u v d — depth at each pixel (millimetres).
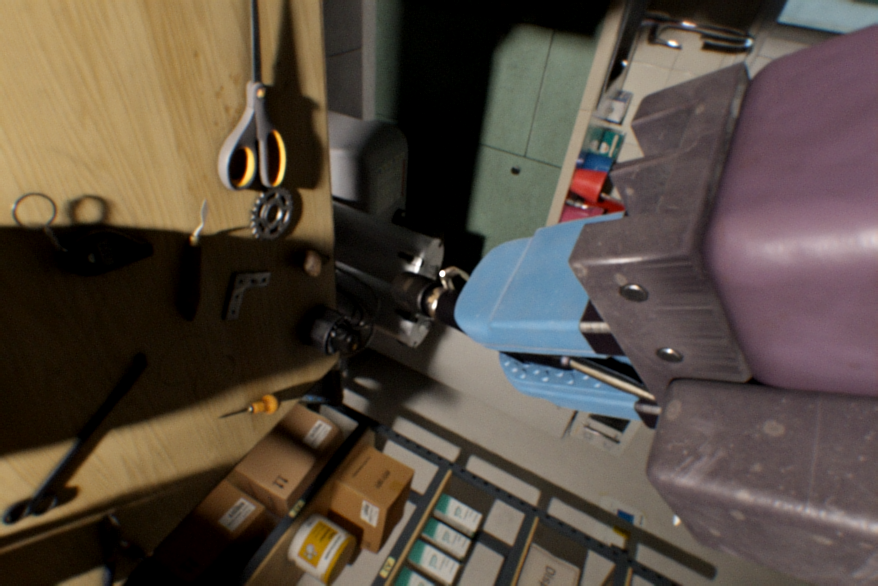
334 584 1881
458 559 1712
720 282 68
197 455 623
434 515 1839
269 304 640
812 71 75
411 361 2521
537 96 1496
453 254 2014
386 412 2532
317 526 1672
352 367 2734
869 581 69
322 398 1659
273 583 1635
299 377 788
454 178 1807
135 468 532
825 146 63
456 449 2400
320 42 542
